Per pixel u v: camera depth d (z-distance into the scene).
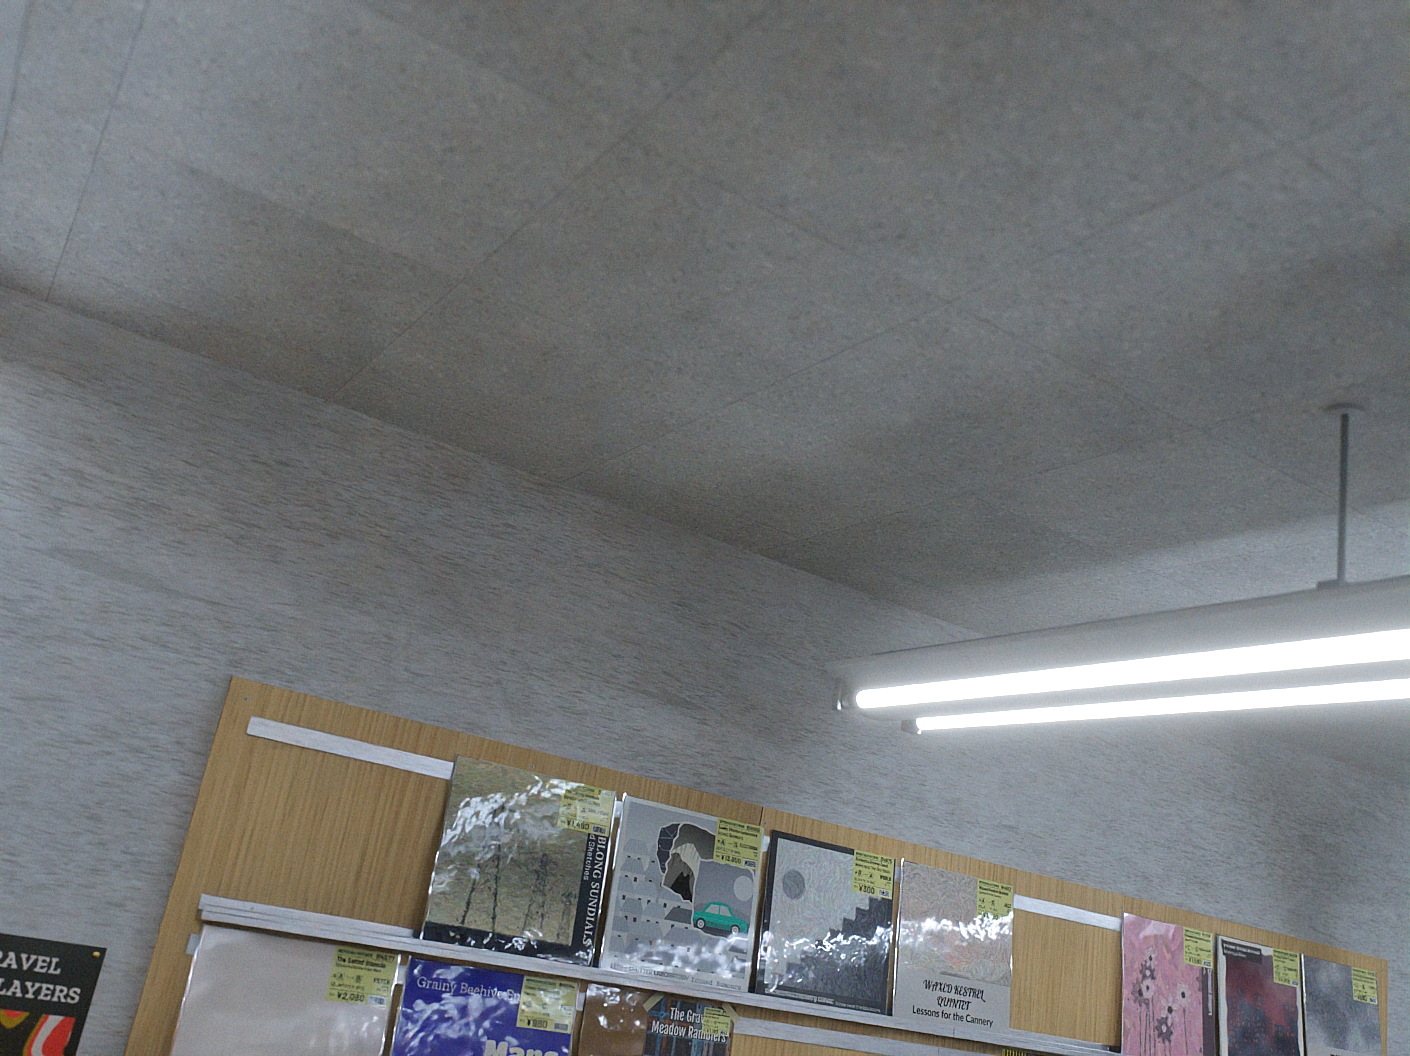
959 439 1.964
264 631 2.148
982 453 1.999
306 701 2.138
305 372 2.159
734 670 2.620
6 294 2.030
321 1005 2.055
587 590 2.476
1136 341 1.592
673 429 2.121
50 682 1.969
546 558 2.442
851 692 2.254
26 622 1.966
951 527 2.341
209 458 2.149
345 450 2.274
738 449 2.156
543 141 1.400
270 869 2.063
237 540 2.150
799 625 2.724
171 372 2.141
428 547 2.323
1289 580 2.304
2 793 1.911
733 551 2.668
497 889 2.228
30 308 2.045
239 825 2.050
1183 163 1.251
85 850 1.955
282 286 1.857
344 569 2.236
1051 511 2.182
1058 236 1.405
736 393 1.943
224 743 2.060
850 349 1.742
